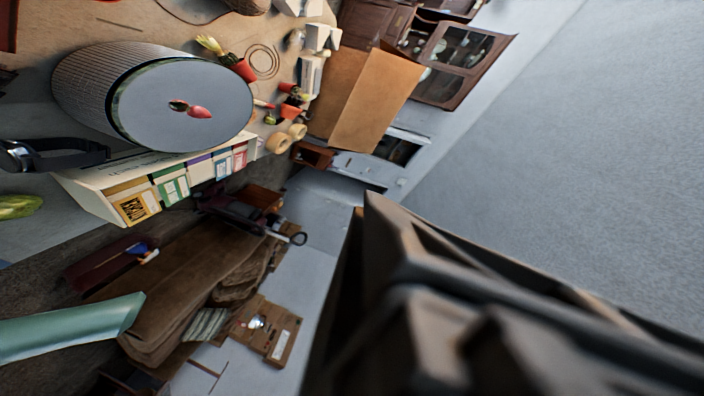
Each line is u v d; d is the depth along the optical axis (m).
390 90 0.742
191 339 1.723
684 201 0.678
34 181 0.205
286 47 0.474
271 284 3.428
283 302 3.210
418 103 2.475
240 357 2.477
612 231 0.799
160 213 1.231
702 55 0.840
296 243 1.359
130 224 0.279
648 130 0.868
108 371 1.671
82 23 0.178
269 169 2.566
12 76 0.151
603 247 0.798
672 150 0.769
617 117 1.007
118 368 1.799
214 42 0.277
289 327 2.644
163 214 1.259
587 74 1.310
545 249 0.981
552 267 0.915
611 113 1.044
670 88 0.877
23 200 0.189
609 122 1.029
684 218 0.660
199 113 0.228
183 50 0.268
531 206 1.168
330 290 0.060
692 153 0.719
